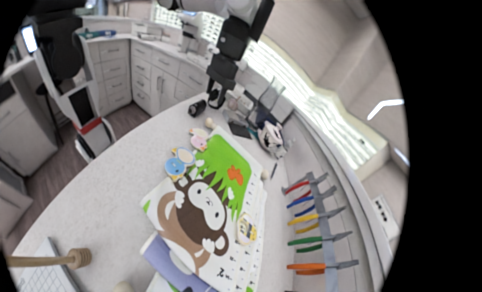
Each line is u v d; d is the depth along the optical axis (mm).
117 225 103
